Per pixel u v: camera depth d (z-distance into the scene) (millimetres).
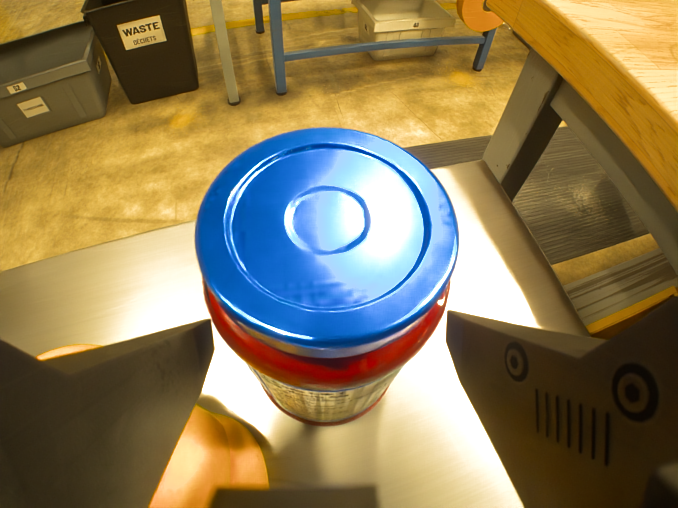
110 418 62
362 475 182
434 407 202
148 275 231
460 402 203
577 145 1494
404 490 179
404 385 207
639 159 193
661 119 172
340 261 89
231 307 80
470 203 276
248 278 84
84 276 227
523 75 306
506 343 77
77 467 52
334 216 96
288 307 81
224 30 1203
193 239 247
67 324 210
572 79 225
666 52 206
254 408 196
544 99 292
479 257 253
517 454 73
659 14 247
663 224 220
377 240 92
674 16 251
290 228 93
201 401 195
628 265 958
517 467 72
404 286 85
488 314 232
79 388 55
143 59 1306
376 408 200
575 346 63
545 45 237
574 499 54
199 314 221
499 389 80
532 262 253
